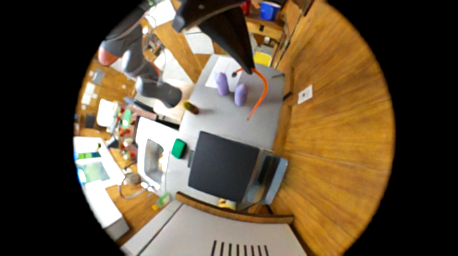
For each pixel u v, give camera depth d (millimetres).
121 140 739
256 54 1263
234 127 580
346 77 118
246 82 591
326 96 228
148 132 577
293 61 535
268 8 133
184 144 541
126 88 1311
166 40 424
